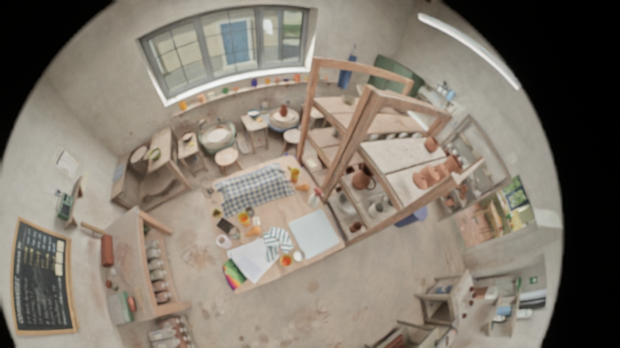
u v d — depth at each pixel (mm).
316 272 1914
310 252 1158
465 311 966
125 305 938
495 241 1095
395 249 1997
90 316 654
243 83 1688
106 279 1049
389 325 1688
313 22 835
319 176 1439
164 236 2016
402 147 743
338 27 865
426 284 1831
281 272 1136
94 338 575
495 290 964
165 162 1523
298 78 1767
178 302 1624
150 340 1315
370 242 2025
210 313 1750
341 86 2104
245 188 1214
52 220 430
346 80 1900
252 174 1252
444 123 640
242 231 1217
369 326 1702
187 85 1444
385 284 1858
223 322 1724
